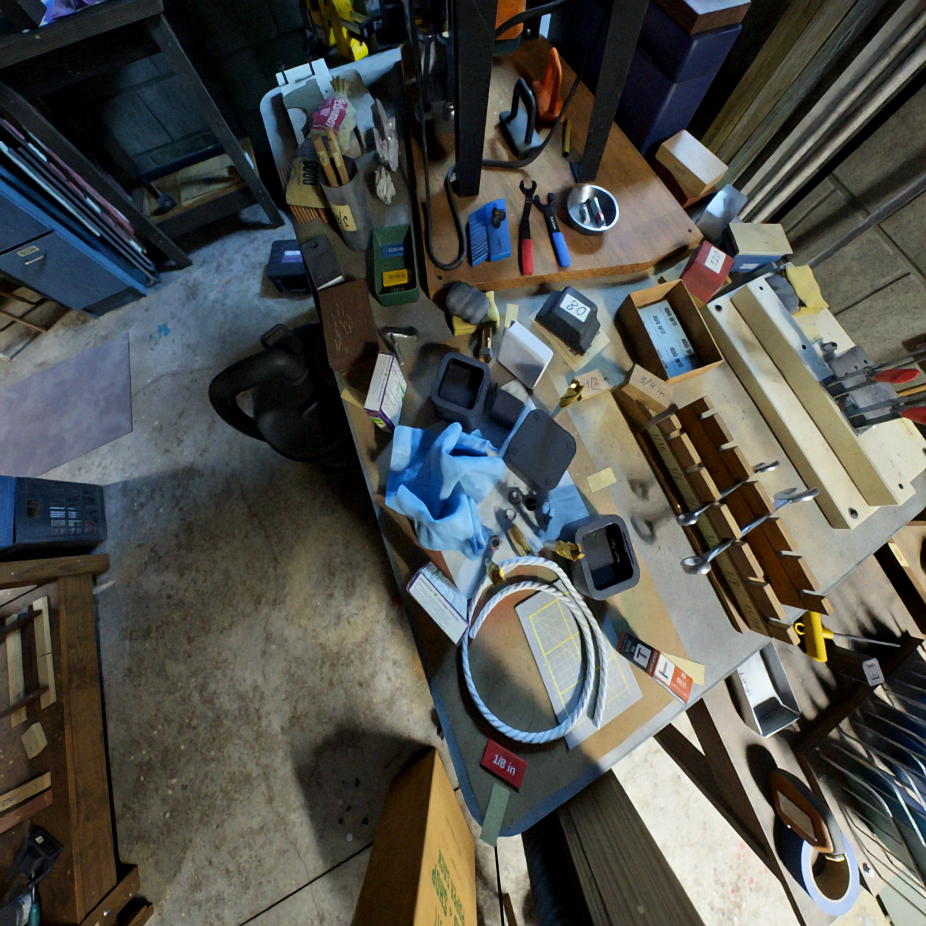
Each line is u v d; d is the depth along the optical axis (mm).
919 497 351
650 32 401
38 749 867
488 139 479
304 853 955
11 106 900
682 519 299
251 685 1080
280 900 927
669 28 378
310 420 704
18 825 831
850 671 376
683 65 383
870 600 425
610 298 421
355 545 1210
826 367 342
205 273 1561
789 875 343
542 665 303
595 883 231
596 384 372
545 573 327
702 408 326
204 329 1470
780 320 358
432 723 1056
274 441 727
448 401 349
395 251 433
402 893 625
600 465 359
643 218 437
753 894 925
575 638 309
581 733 287
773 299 366
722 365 396
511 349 347
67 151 1039
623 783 1009
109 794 986
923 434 758
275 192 1713
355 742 1039
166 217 1372
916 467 340
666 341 394
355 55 629
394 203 466
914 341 759
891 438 349
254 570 1183
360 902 663
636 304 414
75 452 1301
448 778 1010
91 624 1062
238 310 1498
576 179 454
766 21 802
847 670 379
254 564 1188
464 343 400
